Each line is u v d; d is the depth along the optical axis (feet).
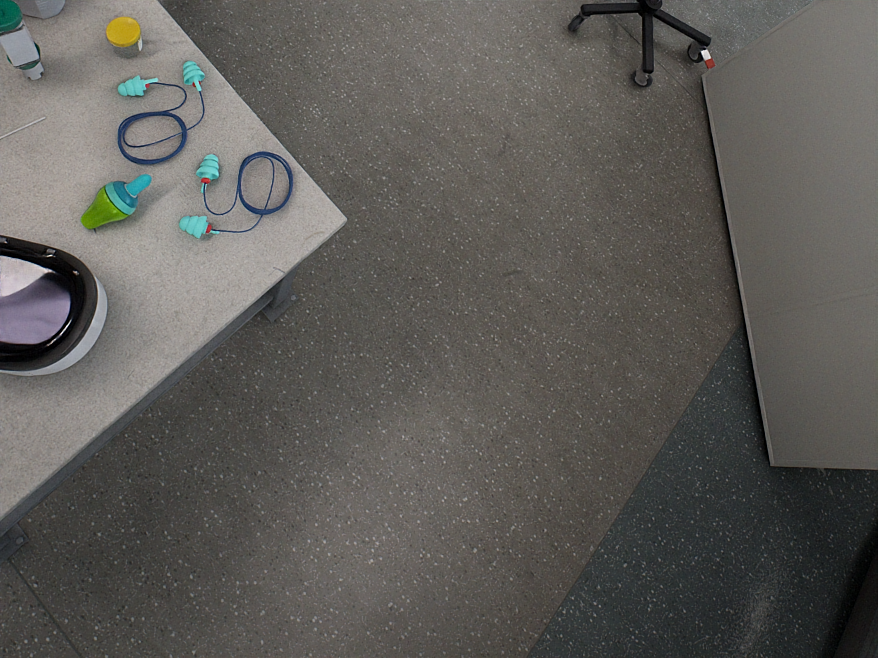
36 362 2.478
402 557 4.929
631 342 6.265
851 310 5.594
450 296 5.953
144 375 2.870
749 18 8.766
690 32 7.819
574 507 5.452
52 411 2.709
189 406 4.959
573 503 5.464
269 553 4.693
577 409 5.830
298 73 6.485
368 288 5.768
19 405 2.683
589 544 5.356
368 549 4.888
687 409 6.128
